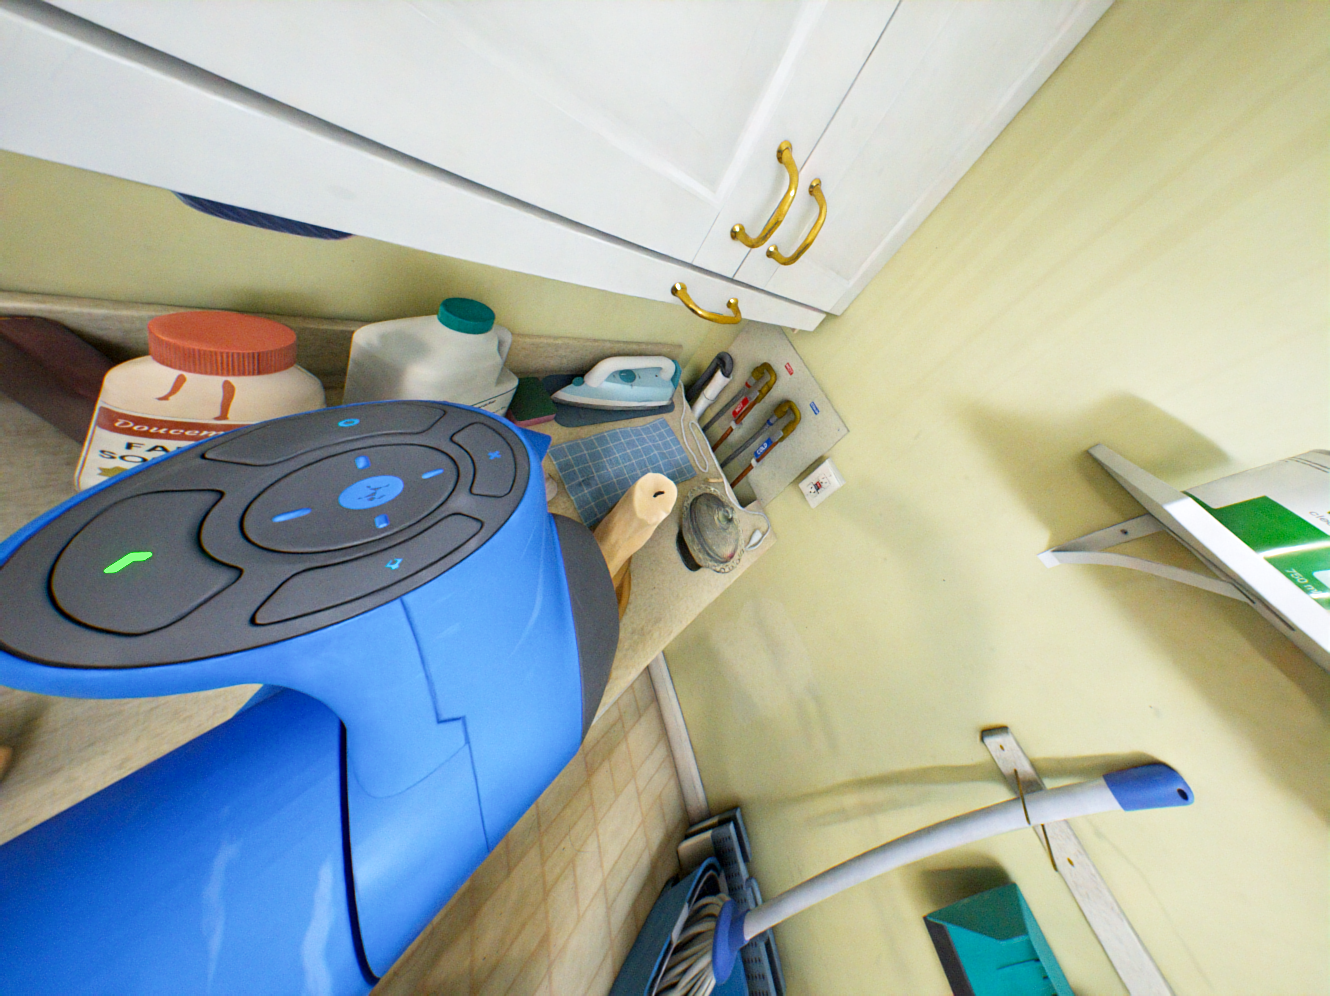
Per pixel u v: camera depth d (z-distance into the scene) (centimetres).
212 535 10.2
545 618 14.7
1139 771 55.2
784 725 94.0
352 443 11.9
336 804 11.6
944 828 65.3
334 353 52.1
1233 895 53.5
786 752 94.0
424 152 20.2
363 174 19.6
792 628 91.0
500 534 12.9
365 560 10.9
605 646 16.9
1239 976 54.4
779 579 92.7
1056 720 60.8
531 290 60.7
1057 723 60.8
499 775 13.4
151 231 40.2
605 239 29.0
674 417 92.1
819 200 38.8
